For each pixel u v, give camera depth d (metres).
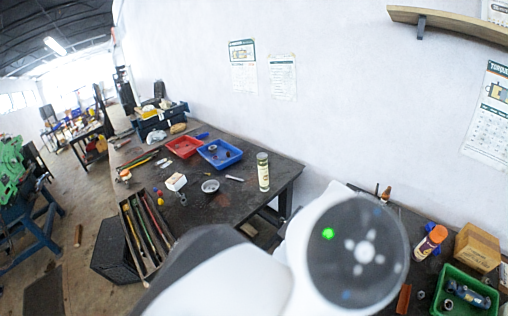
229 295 0.106
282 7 0.786
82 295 1.003
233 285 0.111
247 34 1.050
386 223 0.085
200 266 0.118
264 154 0.904
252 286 0.112
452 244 0.497
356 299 0.066
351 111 0.833
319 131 1.040
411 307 0.369
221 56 1.342
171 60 2.059
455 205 0.556
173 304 0.099
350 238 0.083
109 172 2.957
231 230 0.162
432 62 0.447
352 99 0.799
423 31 0.376
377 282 0.068
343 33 0.661
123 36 3.847
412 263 0.508
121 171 1.286
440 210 0.630
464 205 0.515
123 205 0.963
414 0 0.369
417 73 0.516
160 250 0.707
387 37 0.534
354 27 0.610
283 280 0.122
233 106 1.548
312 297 0.076
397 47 0.526
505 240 0.319
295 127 1.163
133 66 4.070
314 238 0.088
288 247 0.123
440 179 0.595
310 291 0.076
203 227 0.154
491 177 0.379
